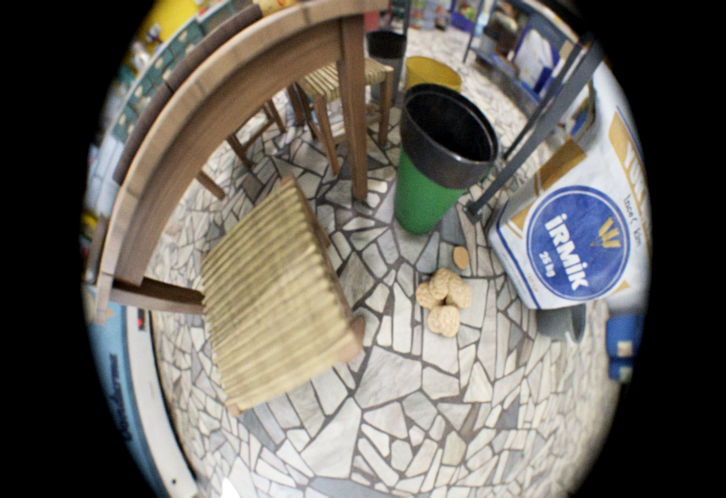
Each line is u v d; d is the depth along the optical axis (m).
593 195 0.103
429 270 0.505
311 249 0.221
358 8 0.112
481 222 0.548
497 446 0.294
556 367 0.333
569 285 0.217
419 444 0.348
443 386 0.401
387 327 0.463
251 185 0.632
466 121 0.301
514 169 0.303
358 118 0.296
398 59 0.548
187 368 0.388
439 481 0.287
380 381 0.419
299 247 0.227
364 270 0.512
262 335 0.192
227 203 0.617
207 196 0.647
